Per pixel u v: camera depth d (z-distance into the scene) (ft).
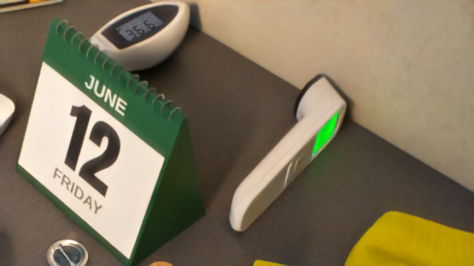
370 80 2.831
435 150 2.830
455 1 2.507
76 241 2.616
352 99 2.915
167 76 3.009
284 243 2.674
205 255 2.636
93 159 2.539
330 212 2.745
